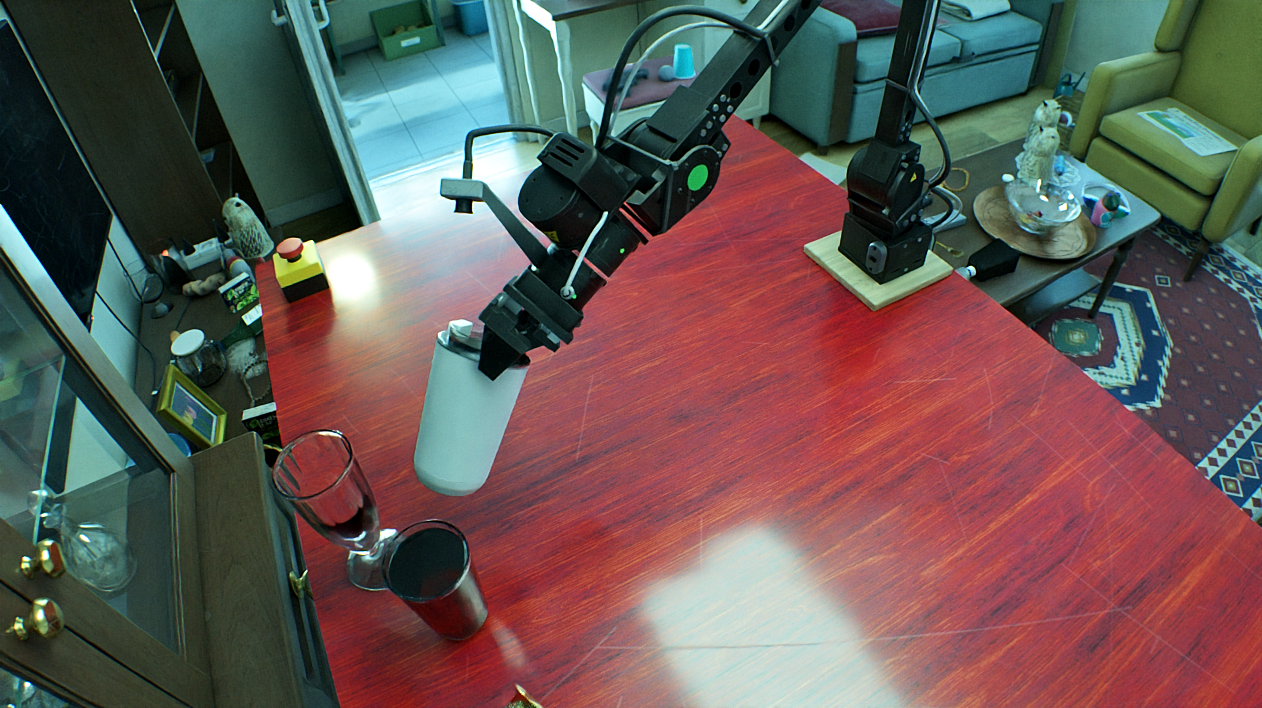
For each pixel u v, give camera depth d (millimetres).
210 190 1909
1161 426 1810
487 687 600
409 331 952
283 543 939
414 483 768
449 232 1119
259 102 2492
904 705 564
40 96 1278
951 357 861
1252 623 566
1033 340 874
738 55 573
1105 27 3152
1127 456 730
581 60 3057
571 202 513
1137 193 2286
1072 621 600
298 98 2562
